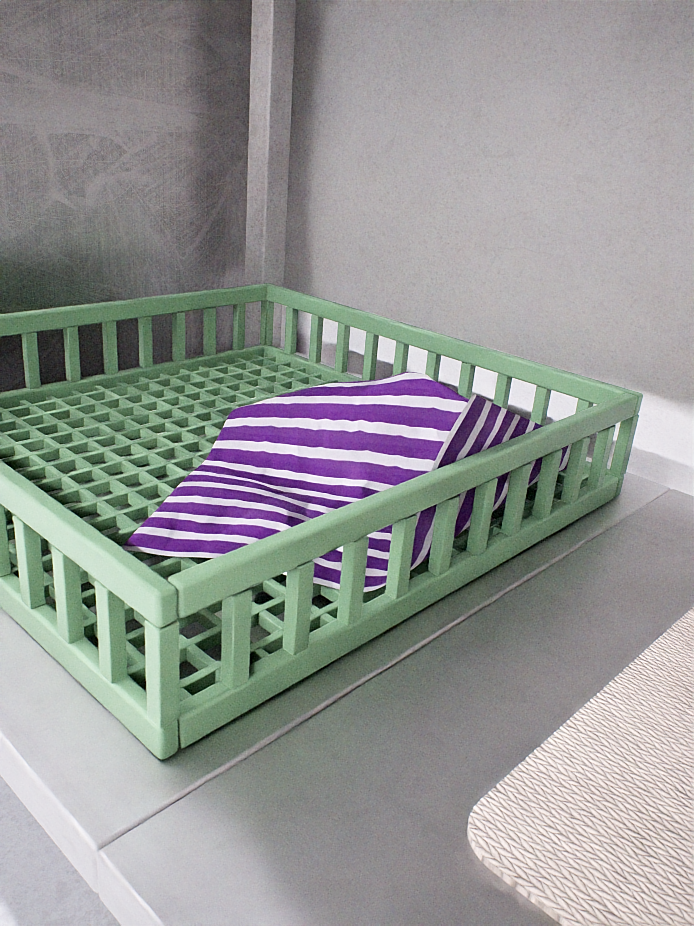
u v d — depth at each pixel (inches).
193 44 38.33
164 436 29.77
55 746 16.16
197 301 36.51
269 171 39.42
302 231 43.51
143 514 24.68
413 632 20.66
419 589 21.08
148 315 34.90
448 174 36.30
